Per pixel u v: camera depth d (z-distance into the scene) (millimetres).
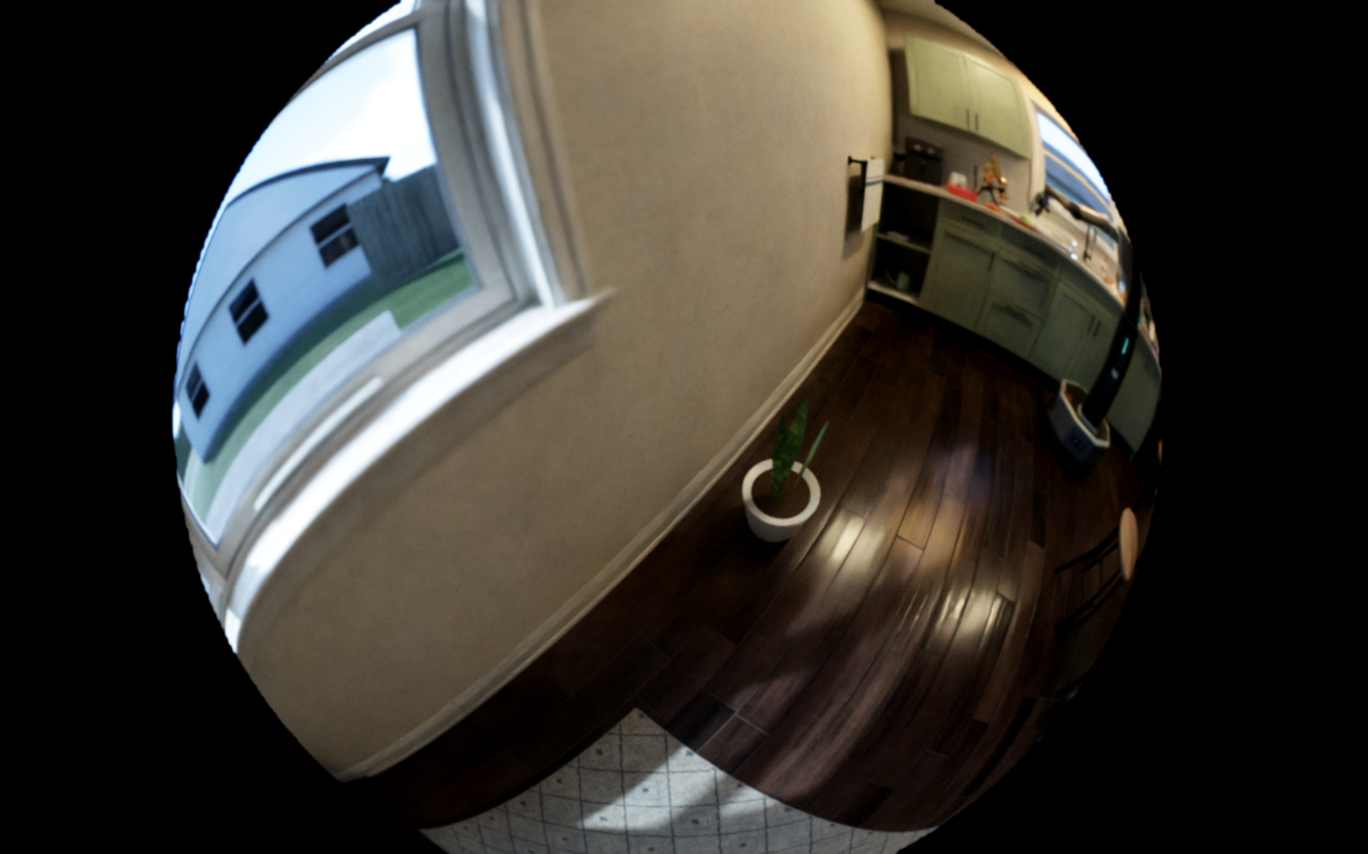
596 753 636
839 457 1265
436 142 289
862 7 562
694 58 402
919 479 1127
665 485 1028
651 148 470
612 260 537
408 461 394
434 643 548
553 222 416
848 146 1017
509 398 507
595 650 880
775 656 810
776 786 513
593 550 884
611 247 522
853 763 508
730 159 612
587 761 616
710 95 479
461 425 445
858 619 835
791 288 1115
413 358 419
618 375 675
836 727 612
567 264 467
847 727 603
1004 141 796
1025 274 1111
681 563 1064
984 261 1296
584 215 456
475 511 536
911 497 1084
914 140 1244
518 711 728
